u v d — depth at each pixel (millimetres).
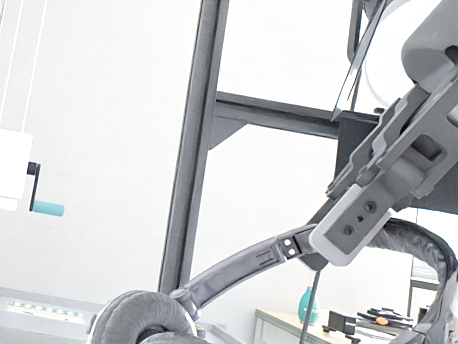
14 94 2390
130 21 2438
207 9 905
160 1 2452
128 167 2368
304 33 2453
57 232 2331
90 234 2333
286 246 414
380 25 805
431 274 2541
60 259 2319
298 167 2387
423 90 395
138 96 2403
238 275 416
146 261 2327
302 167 2388
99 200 2350
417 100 392
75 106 2391
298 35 2452
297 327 1956
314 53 2445
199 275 416
